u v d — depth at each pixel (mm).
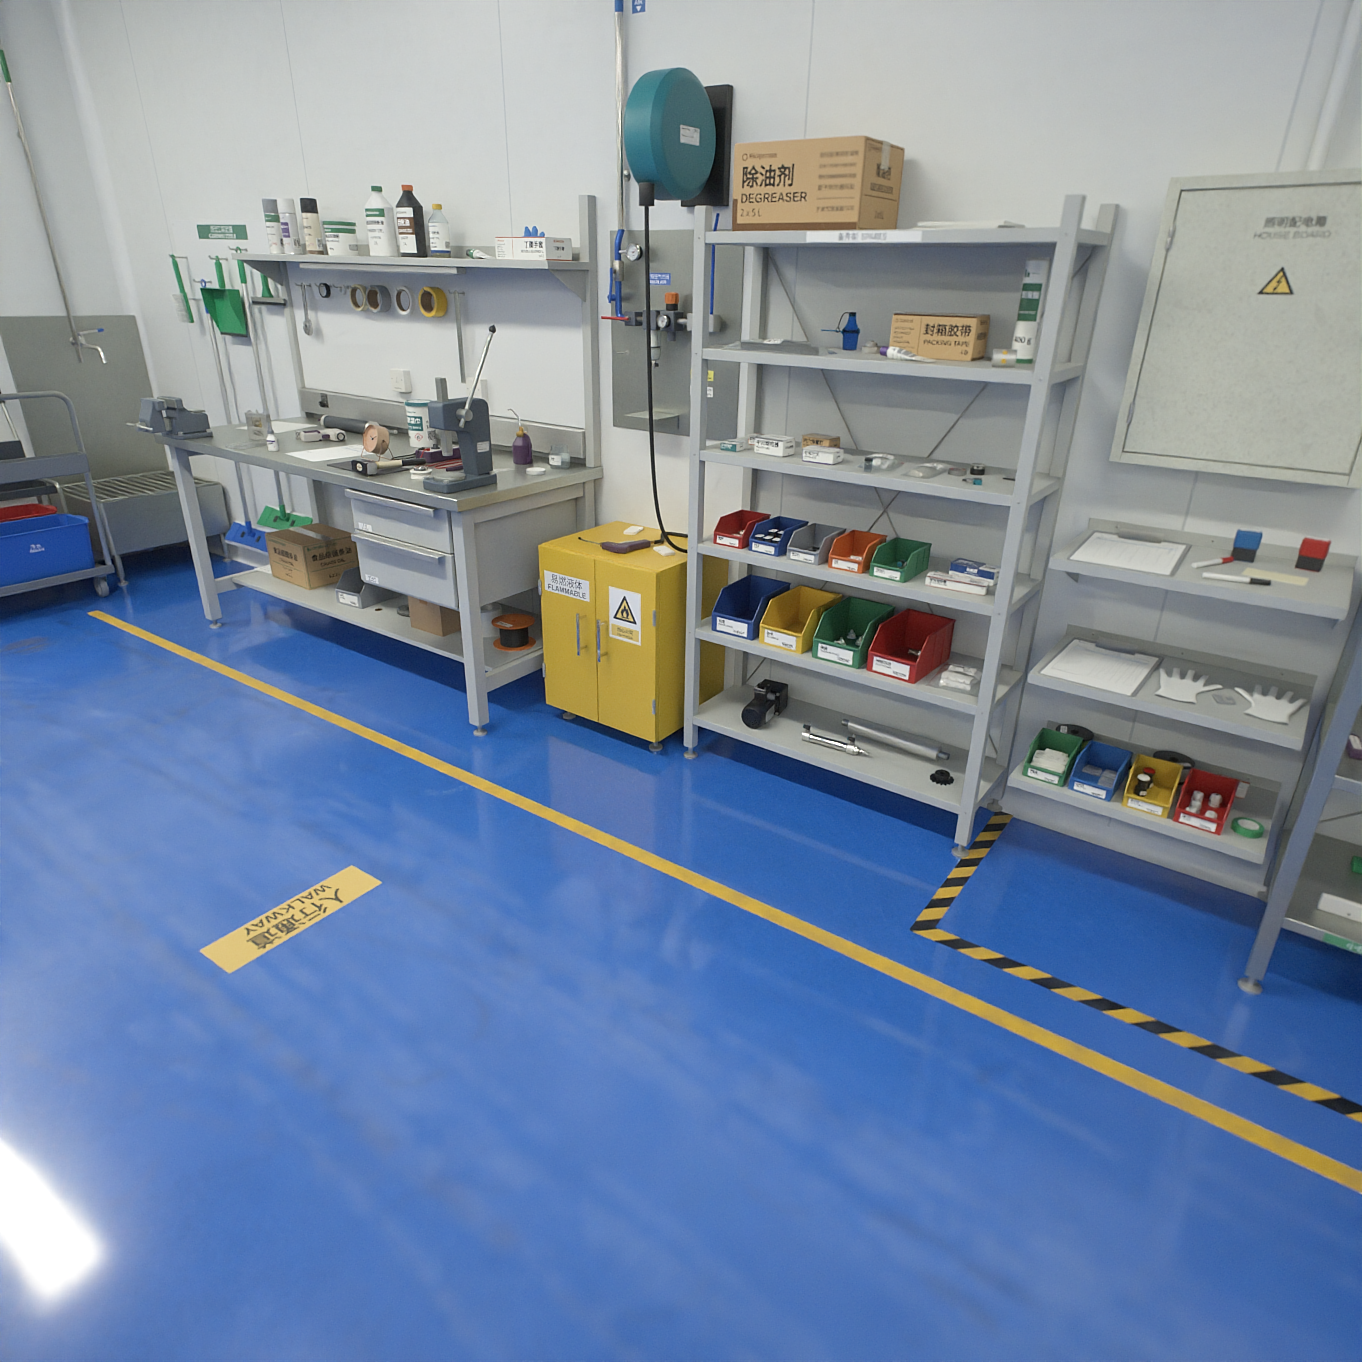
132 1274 1489
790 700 3129
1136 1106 1819
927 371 2193
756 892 2410
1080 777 2398
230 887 2392
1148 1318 1456
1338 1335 1445
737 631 2813
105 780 2871
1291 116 1929
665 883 2438
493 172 3172
